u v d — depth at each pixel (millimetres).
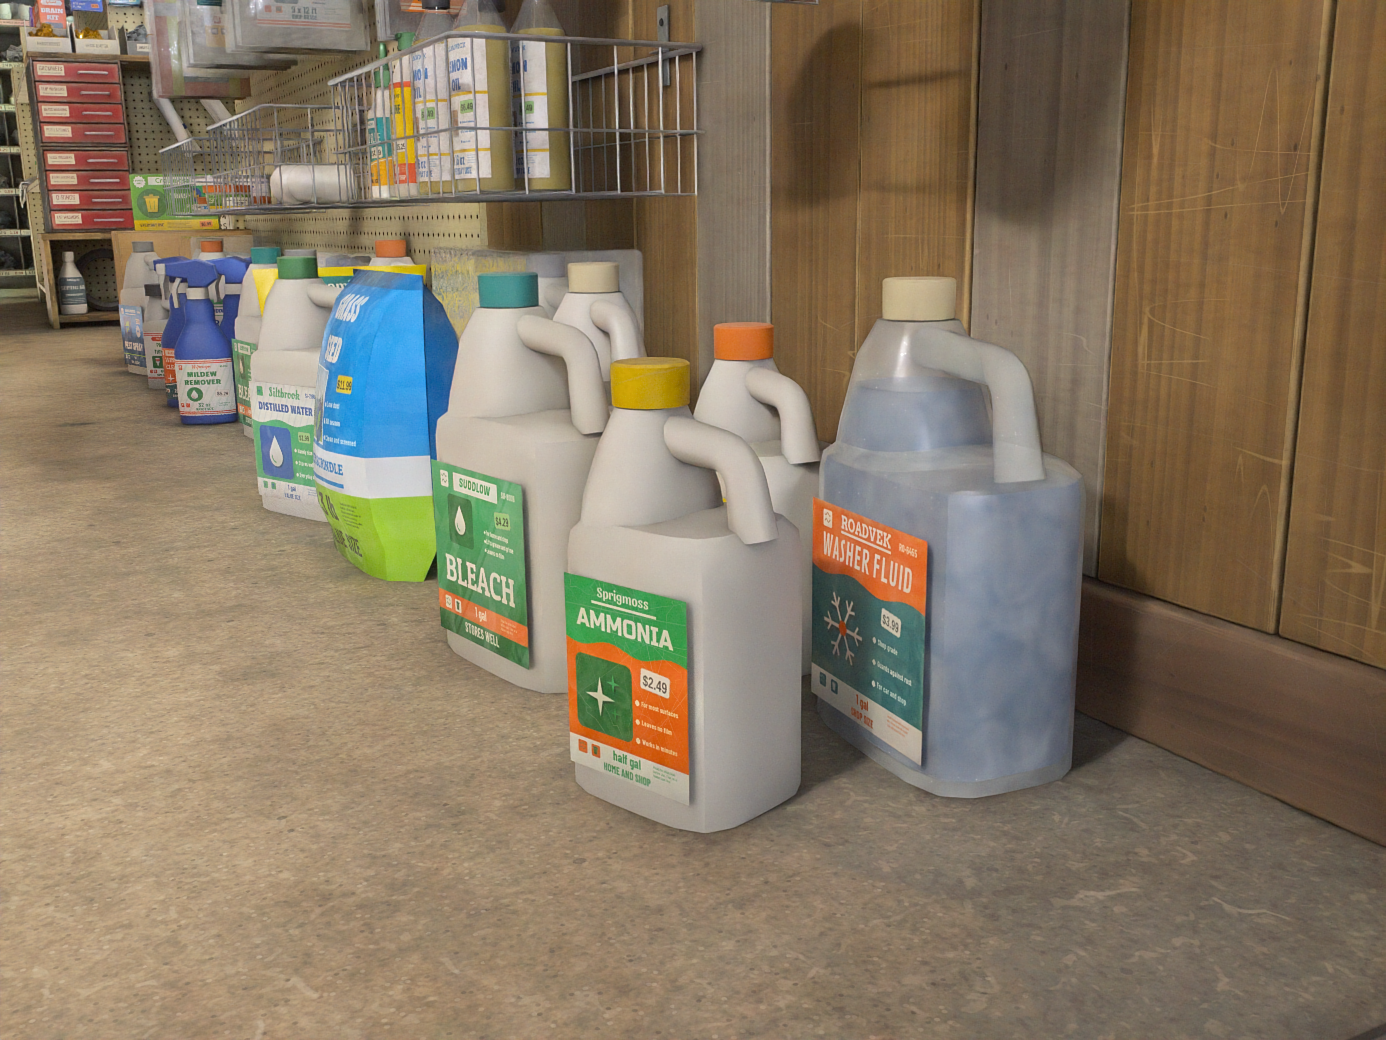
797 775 759
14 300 5790
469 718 879
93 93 4078
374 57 2114
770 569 706
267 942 610
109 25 4383
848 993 563
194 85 2740
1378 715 675
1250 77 712
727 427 948
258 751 830
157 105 4458
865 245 1040
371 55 2128
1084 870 665
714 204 1246
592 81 1455
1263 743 741
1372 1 647
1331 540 703
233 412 2182
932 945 599
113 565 1286
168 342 2338
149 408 2367
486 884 660
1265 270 718
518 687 936
